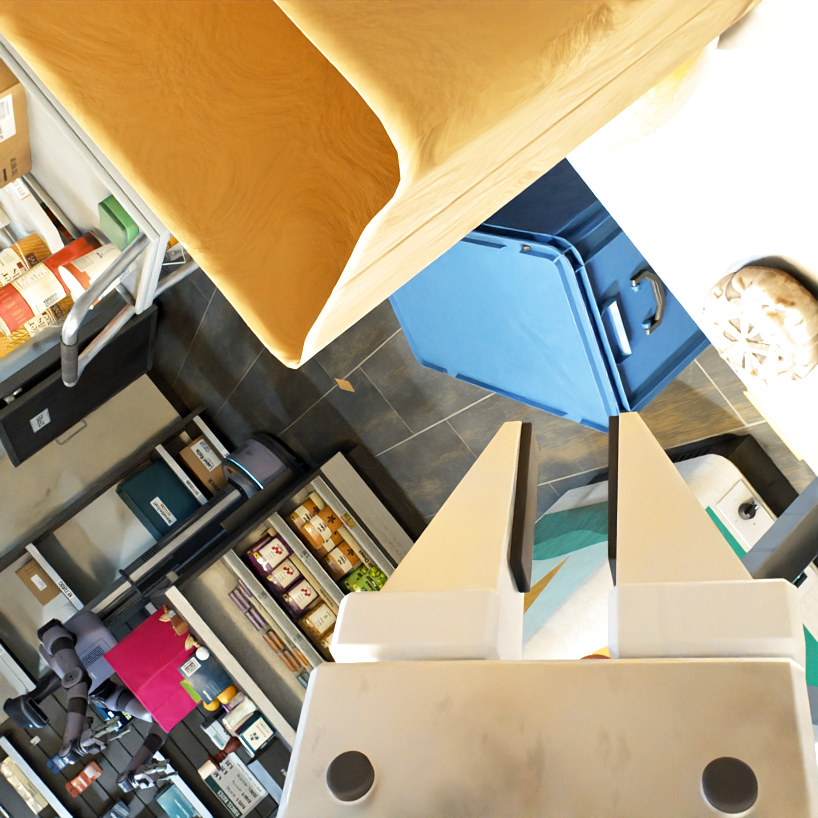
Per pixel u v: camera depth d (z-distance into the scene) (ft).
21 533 17.864
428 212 0.571
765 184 1.128
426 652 0.489
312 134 0.762
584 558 6.611
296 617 12.366
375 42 0.424
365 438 12.620
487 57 0.439
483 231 5.776
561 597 6.260
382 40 0.425
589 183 1.349
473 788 0.406
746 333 1.191
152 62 0.741
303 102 0.766
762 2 0.991
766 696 0.401
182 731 17.987
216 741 17.324
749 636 0.447
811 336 1.154
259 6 0.776
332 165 0.759
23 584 17.718
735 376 6.476
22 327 8.265
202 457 17.974
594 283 5.433
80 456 18.413
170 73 0.743
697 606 0.465
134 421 18.824
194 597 12.281
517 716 0.423
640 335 5.775
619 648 0.463
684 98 0.973
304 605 12.403
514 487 0.579
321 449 14.340
